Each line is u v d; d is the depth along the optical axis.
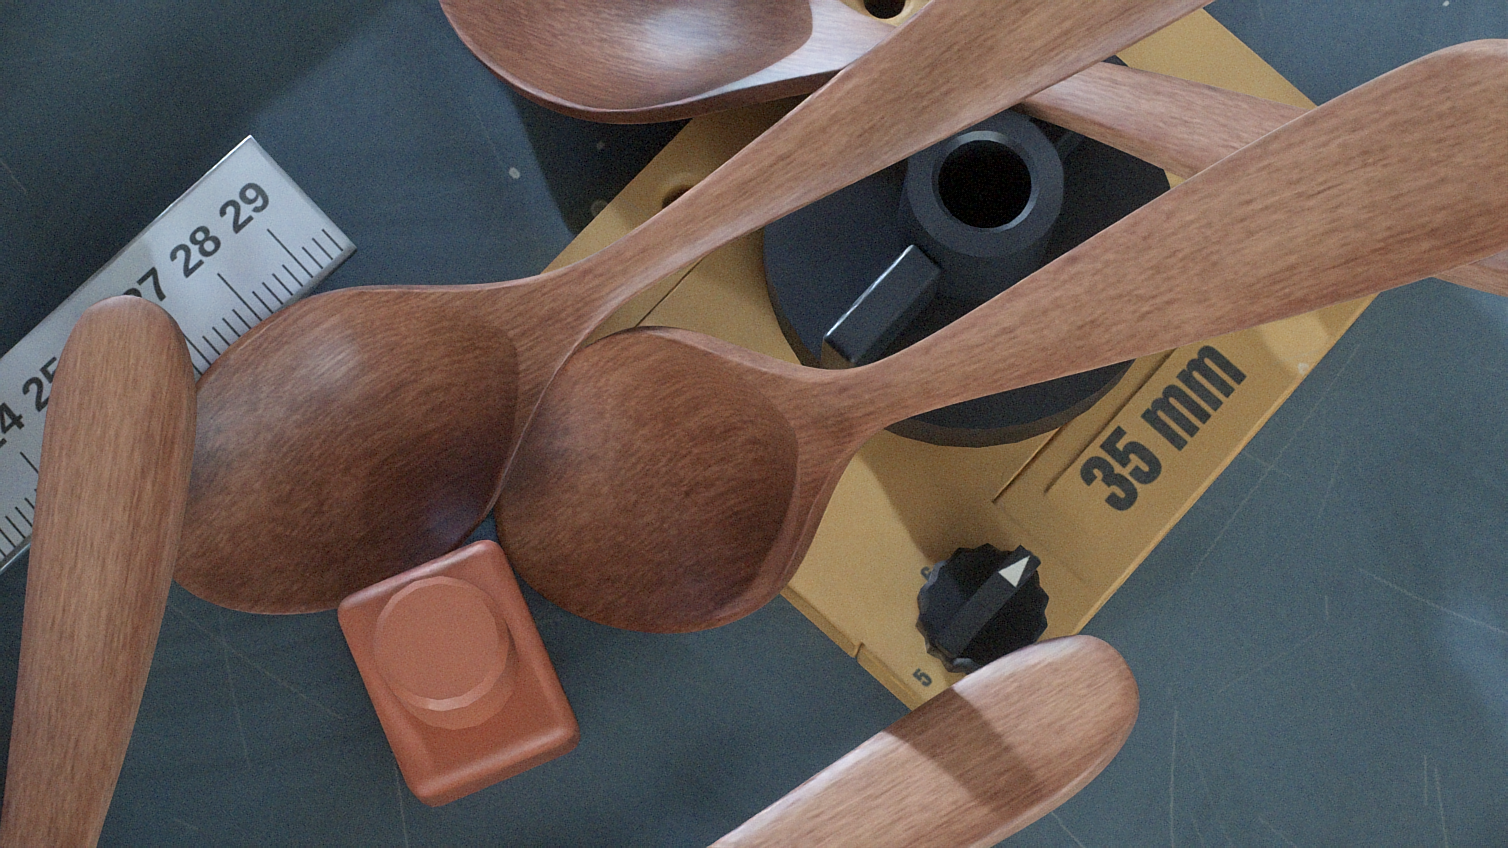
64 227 0.446
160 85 0.451
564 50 0.446
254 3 0.454
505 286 0.411
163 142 0.449
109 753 0.393
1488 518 0.438
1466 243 0.297
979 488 0.426
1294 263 0.316
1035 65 0.385
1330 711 0.431
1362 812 0.428
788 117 0.392
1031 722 0.396
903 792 0.399
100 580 0.398
